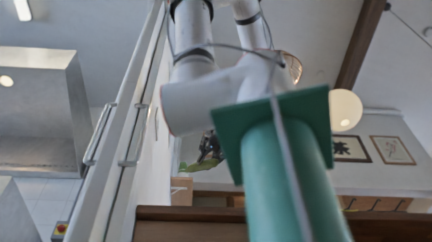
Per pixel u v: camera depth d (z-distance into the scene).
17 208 1.698
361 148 3.678
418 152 3.717
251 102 0.503
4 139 2.748
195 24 0.799
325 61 3.786
